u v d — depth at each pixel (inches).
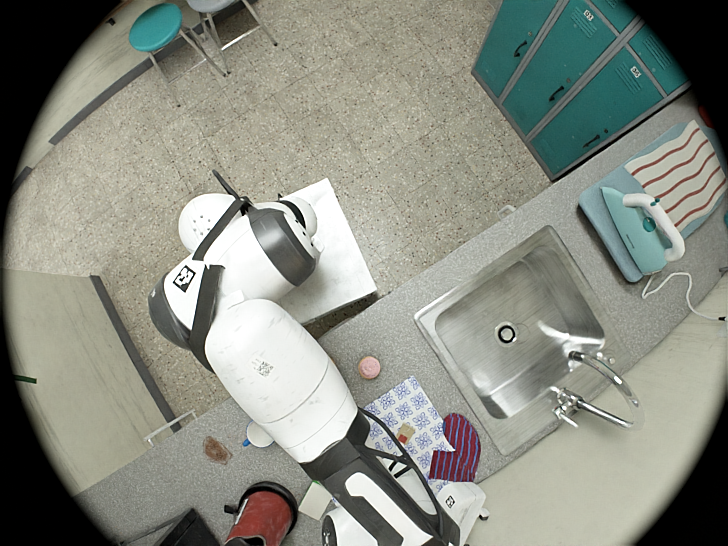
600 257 37.80
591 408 30.89
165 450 36.11
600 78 47.24
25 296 49.52
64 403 46.98
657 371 33.73
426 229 74.26
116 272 73.43
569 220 38.09
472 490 21.19
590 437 32.16
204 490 35.81
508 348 43.67
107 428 52.78
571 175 38.48
